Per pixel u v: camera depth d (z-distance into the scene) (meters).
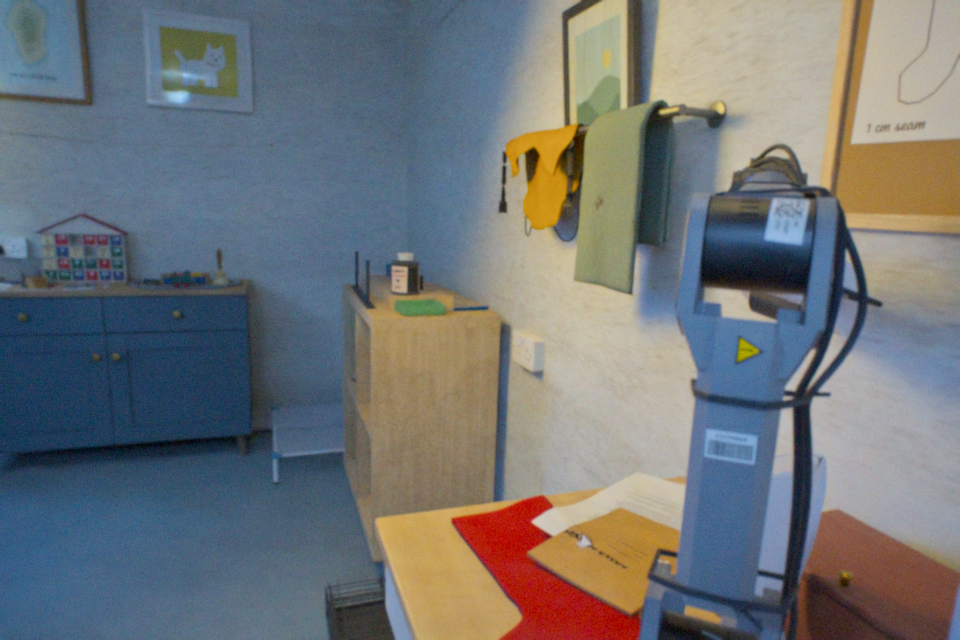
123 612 1.731
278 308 3.100
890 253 0.722
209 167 2.873
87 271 2.692
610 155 1.107
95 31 2.624
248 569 1.962
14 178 2.626
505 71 1.863
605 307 1.353
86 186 2.720
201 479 2.577
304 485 2.565
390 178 3.165
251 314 3.062
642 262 1.213
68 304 2.433
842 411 0.790
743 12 0.932
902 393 0.713
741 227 0.362
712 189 1.014
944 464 0.669
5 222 2.644
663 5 1.119
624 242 1.073
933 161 0.663
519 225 1.798
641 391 1.230
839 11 0.775
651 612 0.396
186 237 2.896
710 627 0.410
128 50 2.677
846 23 0.751
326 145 3.030
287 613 1.759
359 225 3.158
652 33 1.154
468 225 2.251
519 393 1.838
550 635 0.617
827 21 0.793
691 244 0.370
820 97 0.807
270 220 3.008
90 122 2.680
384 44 3.030
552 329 1.610
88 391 2.523
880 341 0.737
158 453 2.817
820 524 0.697
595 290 1.392
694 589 0.382
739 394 0.345
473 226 2.197
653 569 0.412
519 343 1.734
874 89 0.725
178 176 2.836
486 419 1.897
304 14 2.884
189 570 1.941
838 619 0.571
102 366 2.516
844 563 0.618
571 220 1.491
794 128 0.850
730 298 0.982
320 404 3.266
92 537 2.103
